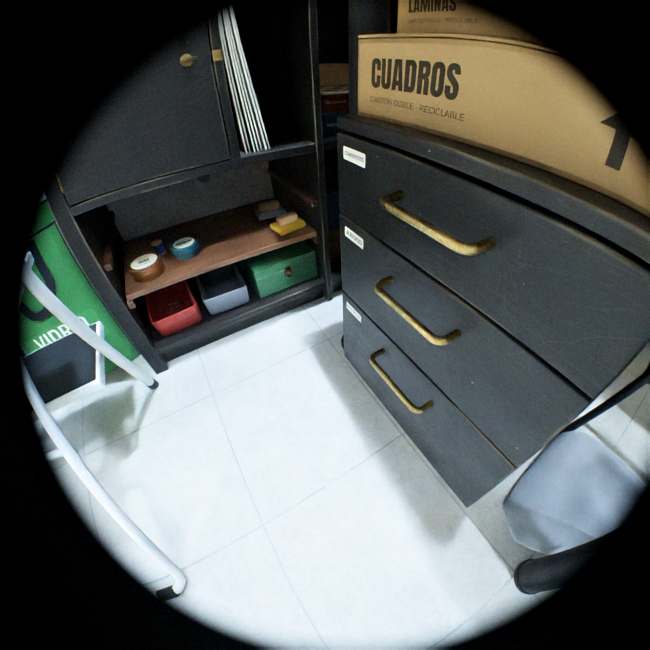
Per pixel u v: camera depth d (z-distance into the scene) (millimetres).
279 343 820
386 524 511
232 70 472
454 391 376
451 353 351
